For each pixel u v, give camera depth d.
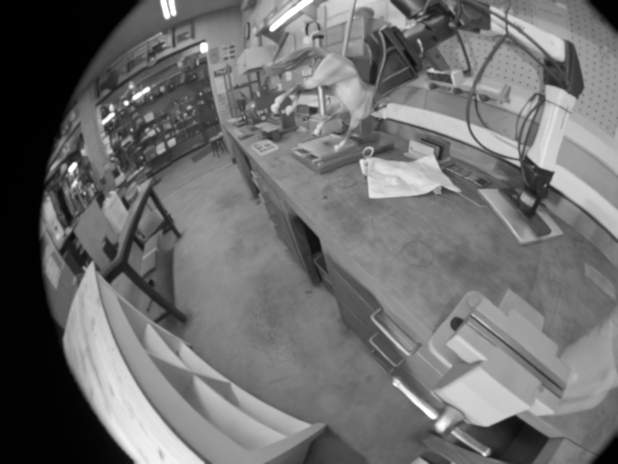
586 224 0.364
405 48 0.216
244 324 1.060
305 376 0.871
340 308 0.929
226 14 1.136
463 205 0.472
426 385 0.526
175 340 0.736
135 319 0.477
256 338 1.004
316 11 0.661
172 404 0.171
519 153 0.356
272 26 0.826
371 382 0.859
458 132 0.611
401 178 0.544
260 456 0.185
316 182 0.551
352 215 0.443
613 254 0.283
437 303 0.290
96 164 0.828
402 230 0.408
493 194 0.491
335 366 0.922
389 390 0.824
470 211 0.455
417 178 0.527
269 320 1.099
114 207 0.547
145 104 2.276
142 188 1.011
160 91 2.396
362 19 0.454
